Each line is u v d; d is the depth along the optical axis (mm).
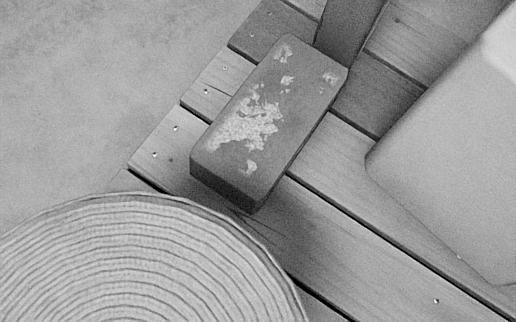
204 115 655
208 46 826
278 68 622
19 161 733
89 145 752
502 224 525
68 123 759
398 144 558
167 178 622
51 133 752
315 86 619
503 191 491
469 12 902
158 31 825
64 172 735
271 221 618
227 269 356
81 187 731
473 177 508
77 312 336
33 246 347
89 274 345
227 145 583
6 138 742
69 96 773
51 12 816
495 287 621
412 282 612
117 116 771
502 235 537
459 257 627
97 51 802
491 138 456
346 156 656
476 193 521
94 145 753
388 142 580
